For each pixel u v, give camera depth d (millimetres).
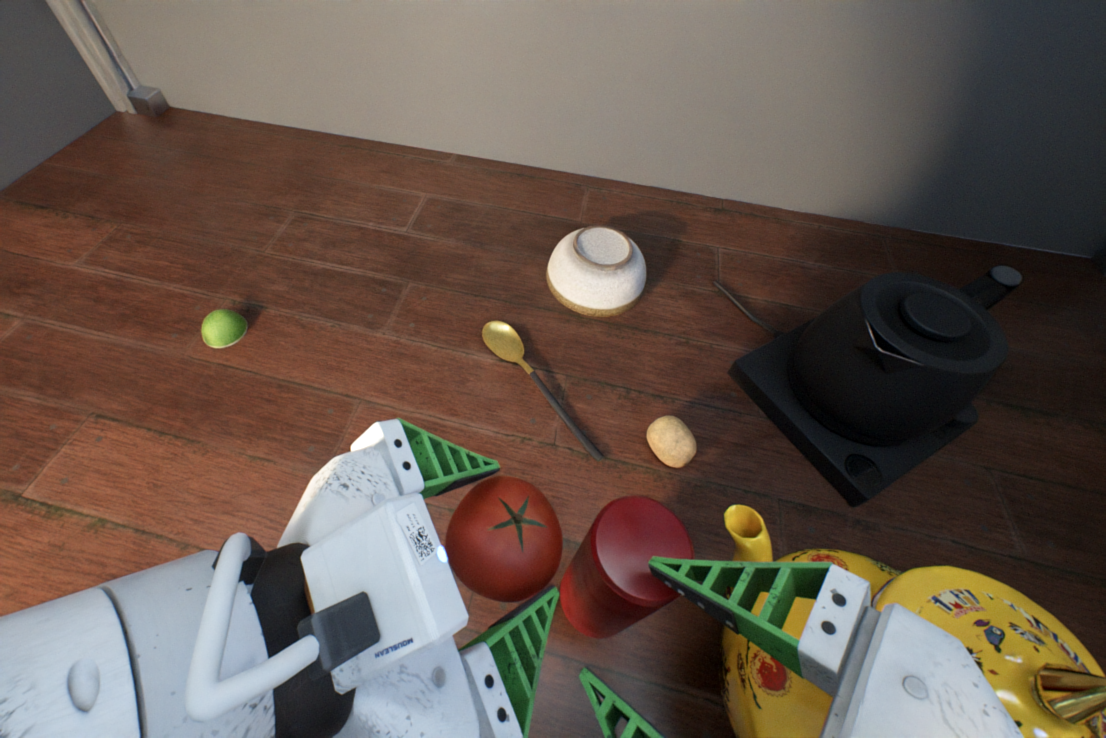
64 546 449
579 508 478
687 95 674
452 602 127
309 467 498
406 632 120
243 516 467
